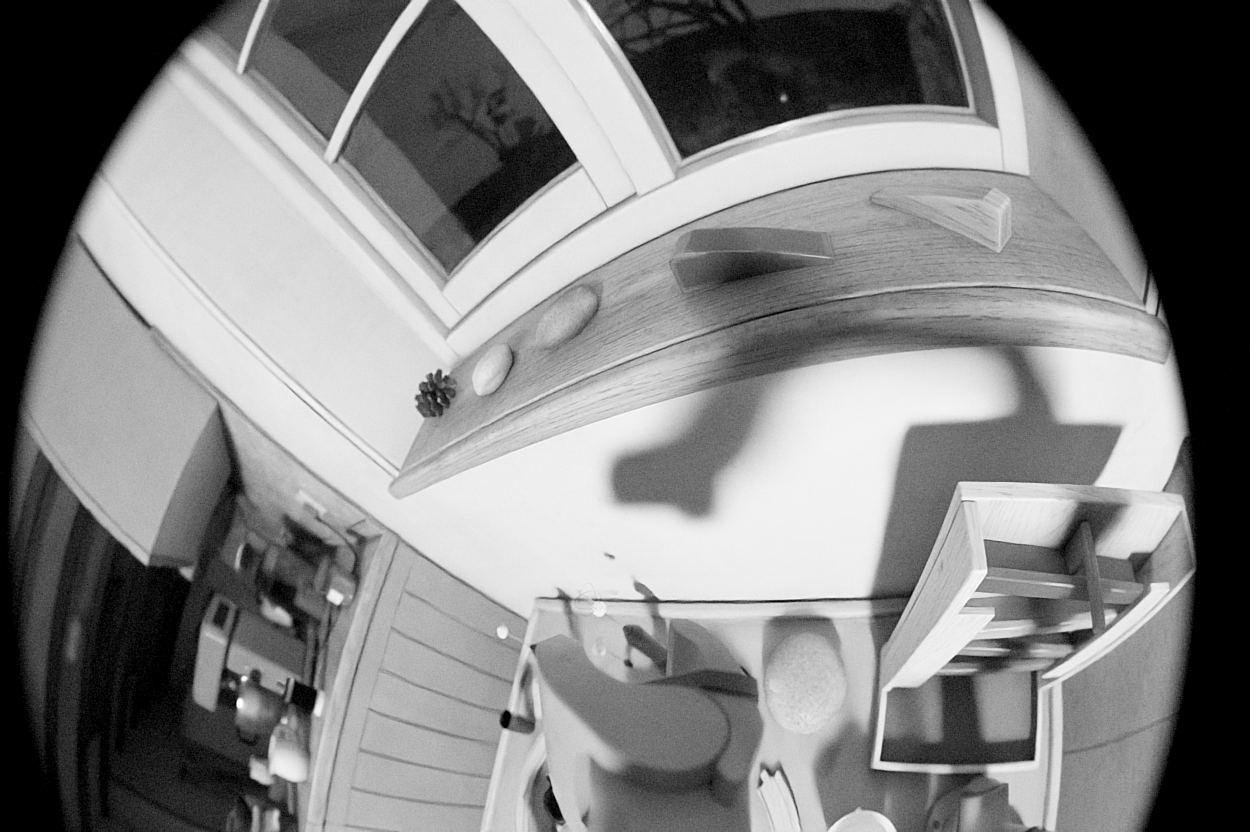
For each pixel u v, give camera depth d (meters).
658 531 0.445
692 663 0.177
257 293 0.273
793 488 0.309
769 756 0.439
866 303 0.142
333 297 0.379
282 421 0.430
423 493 0.524
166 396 0.276
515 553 0.638
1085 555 0.069
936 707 0.313
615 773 0.114
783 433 0.260
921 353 0.155
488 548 0.653
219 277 0.215
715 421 0.274
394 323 0.474
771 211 0.232
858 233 0.164
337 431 0.431
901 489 0.256
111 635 0.737
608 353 0.262
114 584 0.758
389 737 0.684
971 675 0.291
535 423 0.294
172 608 2.339
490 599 1.008
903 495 0.260
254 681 0.544
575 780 0.143
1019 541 0.124
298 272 0.322
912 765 0.292
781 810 0.386
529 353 0.362
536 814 0.603
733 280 0.213
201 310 0.217
